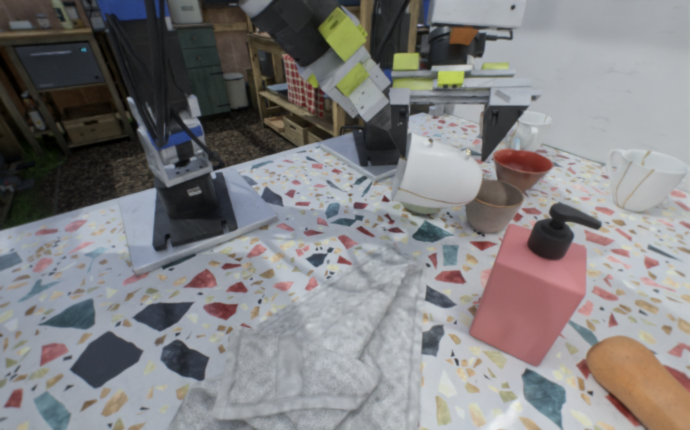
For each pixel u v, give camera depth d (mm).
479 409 312
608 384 308
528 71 815
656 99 641
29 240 527
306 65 258
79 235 537
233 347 330
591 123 742
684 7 570
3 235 542
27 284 448
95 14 2673
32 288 441
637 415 291
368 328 356
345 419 298
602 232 539
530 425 301
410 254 496
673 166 562
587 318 398
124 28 367
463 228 549
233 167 749
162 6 236
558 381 334
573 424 301
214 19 3352
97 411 312
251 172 722
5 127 2365
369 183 679
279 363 313
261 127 3180
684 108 613
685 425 263
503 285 315
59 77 2415
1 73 2642
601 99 711
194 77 3047
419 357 353
